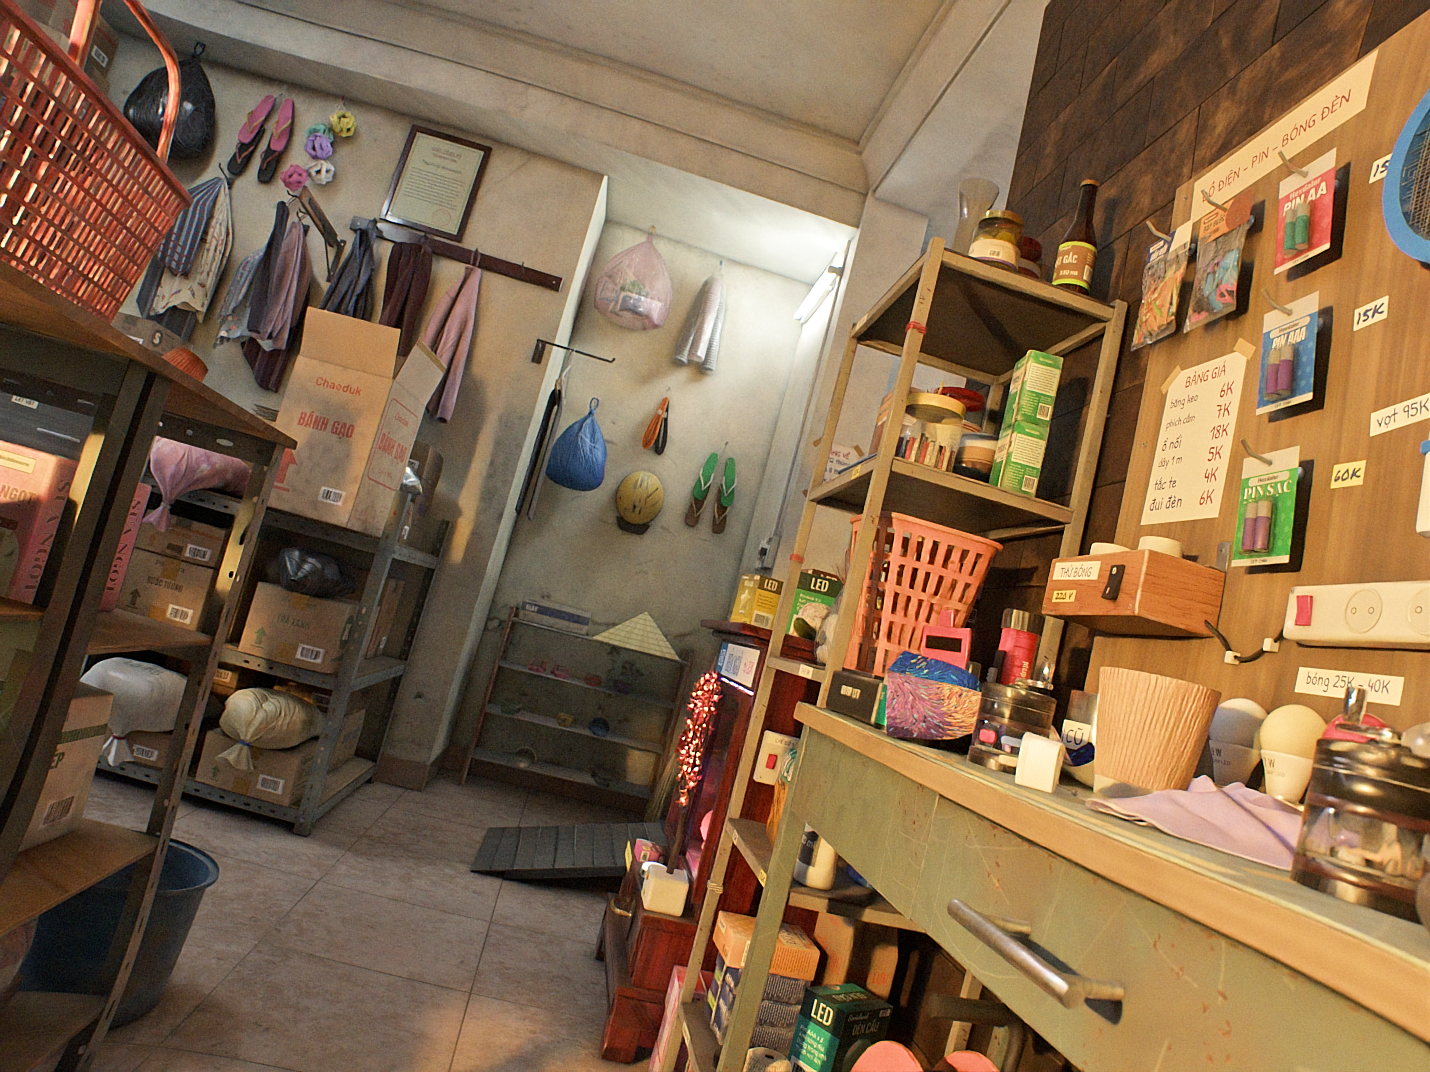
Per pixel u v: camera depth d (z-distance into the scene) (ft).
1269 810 1.799
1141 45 5.058
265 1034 4.658
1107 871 1.435
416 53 11.253
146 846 4.033
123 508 3.051
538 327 12.003
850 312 11.742
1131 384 4.275
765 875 4.086
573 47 11.148
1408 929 1.103
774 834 4.688
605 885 9.313
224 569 4.377
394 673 10.558
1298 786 2.393
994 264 4.329
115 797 7.625
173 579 8.337
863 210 12.039
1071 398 4.848
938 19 8.982
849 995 4.299
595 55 11.192
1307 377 2.821
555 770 12.731
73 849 3.759
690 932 5.642
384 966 5.983
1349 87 3.105
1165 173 4.445
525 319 11.984
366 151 11.845
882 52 9.819
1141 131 4.826
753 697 5.861
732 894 5.716
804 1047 4.173
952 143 10.304
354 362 8.442
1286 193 3.124
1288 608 2.644
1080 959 1.488
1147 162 4.665
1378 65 3.012
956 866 2.026
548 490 13.602
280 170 11.632
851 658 4.364
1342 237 2.946
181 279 10.885
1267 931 1.073
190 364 4.142
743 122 11.612
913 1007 4.633
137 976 4.398
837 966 4.700
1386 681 2.332
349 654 8.448
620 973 5.745
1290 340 2.935
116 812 7.275
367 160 11.836
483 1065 5.025
